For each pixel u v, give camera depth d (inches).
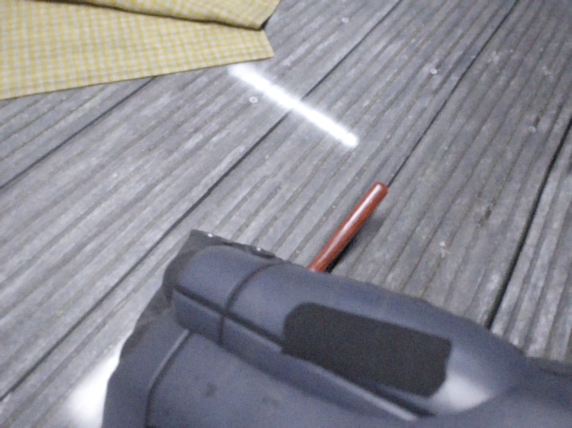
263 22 13.17
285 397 2.24
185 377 2.52
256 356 2.40
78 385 7.36
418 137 11.45
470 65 13.34
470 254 9.73
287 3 13.83
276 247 9.21
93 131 10.20
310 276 2.62
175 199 9.51
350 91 12.05
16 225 8.73
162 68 11.52
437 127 11.73
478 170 11.10
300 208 9.80
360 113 11.64
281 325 2.35
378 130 11.40
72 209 9.07
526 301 9.29
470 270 9.52
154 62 11.60
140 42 11.94
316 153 10.71
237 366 2.47
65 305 8.03
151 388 2.57
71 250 8.60
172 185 9.70
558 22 15.25
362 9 14.18
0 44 11.23
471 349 2.03
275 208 9.72
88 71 11.12
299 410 2.17
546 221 10.50
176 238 9.03
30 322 7.79
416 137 11.44
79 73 11.05
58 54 11.30
